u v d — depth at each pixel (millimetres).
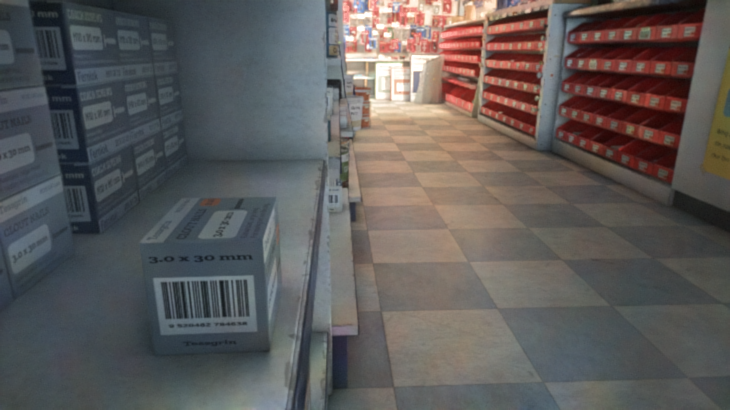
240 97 784
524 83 3559
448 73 6725
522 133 3633
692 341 1146
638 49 2534
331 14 1768
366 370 1037
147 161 610
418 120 4726
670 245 1713
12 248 354
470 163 2940
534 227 1881
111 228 500
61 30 426
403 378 1012
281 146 810
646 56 2399
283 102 790
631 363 1065
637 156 2391
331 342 933
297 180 687
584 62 2874
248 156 812
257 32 756
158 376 274
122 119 539
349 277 1136
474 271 1504
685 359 1079
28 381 270
